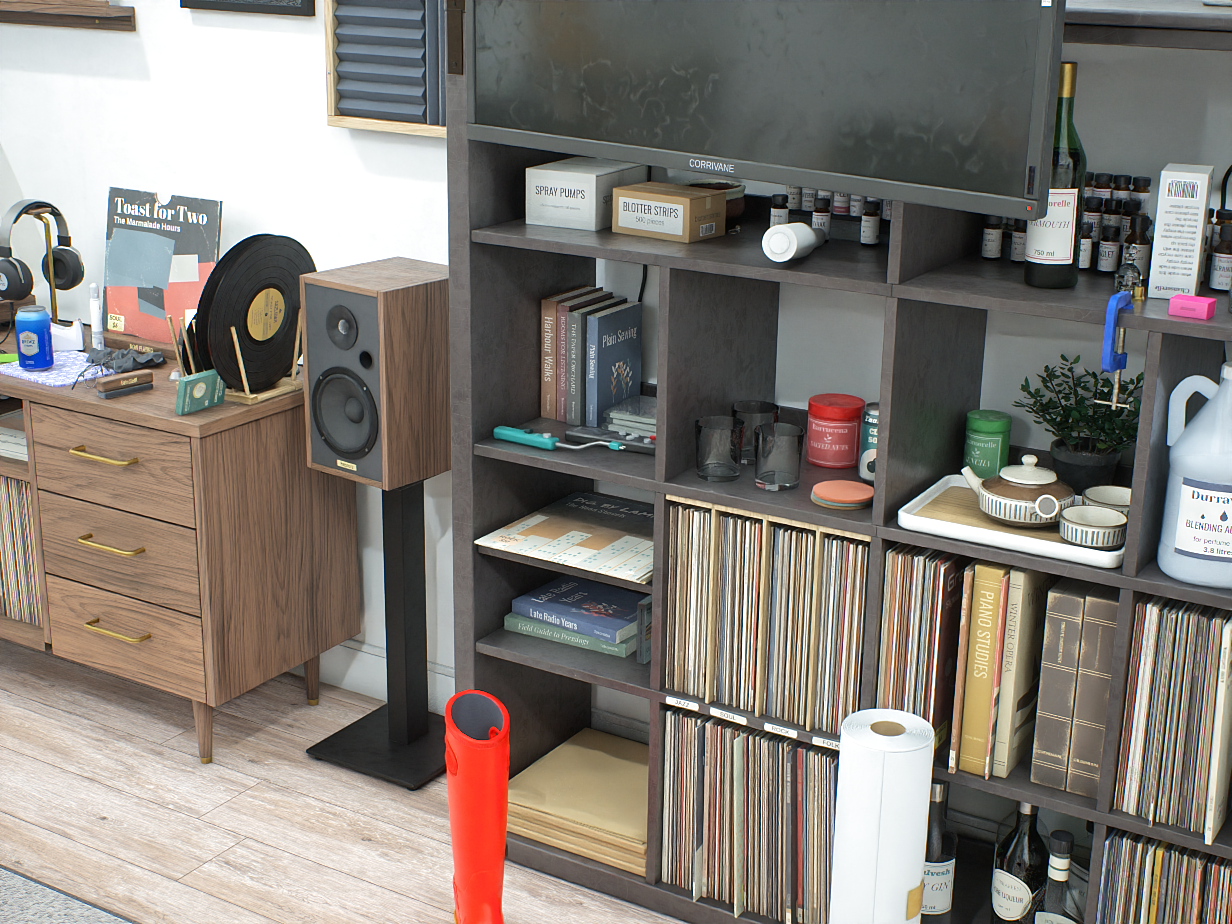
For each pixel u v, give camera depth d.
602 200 2.793
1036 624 2.551
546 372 3.014
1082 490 2.616
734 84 2.251
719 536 2.701
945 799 3.004
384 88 3.256
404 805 3.270
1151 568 2.380
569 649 2.971
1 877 2.998
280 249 3.230
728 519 2.685
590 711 3.385
